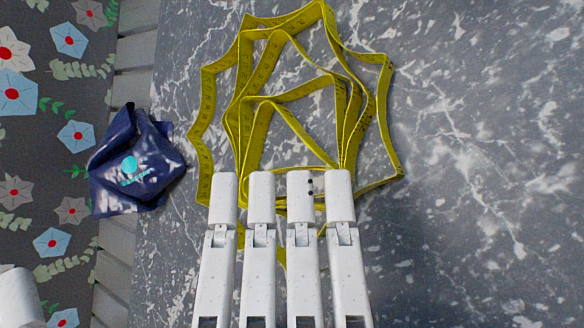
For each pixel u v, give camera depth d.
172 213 0.371
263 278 0.134
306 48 0.264
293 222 0.149
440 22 0.203
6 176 0.387
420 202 0.208
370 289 0.227
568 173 0.164
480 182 0.188
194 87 0.352
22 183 0.401
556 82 0.168
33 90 0.396
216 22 0.333
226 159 0.318
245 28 0.288
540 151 0.172
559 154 0.167
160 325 0.381
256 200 0.154
